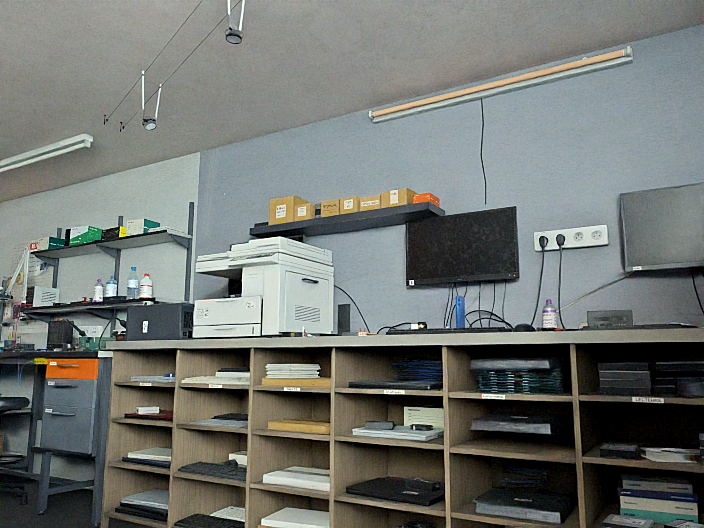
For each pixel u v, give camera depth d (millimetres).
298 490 2336
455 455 2078
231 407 3073
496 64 2634
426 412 2439
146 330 2979
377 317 2892
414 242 2734
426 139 2892
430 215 2716
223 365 3047
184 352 2825
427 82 2806
